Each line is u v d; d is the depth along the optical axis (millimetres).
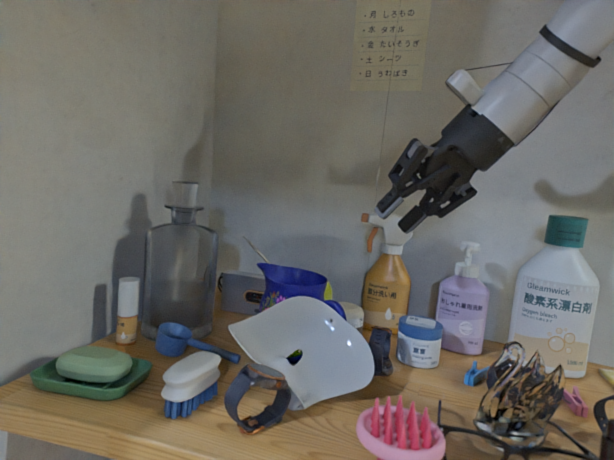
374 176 942
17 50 610
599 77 815
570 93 829
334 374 651
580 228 762
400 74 904
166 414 573
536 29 833
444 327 836
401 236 865
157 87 850
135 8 783
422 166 640
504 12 844
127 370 631
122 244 817
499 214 882
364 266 971
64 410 579
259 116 1002
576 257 770
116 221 796
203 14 956
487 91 604
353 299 987
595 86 818
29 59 624
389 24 900
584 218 779
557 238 771
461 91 589
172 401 566
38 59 635
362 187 952
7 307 640
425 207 681
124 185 802
